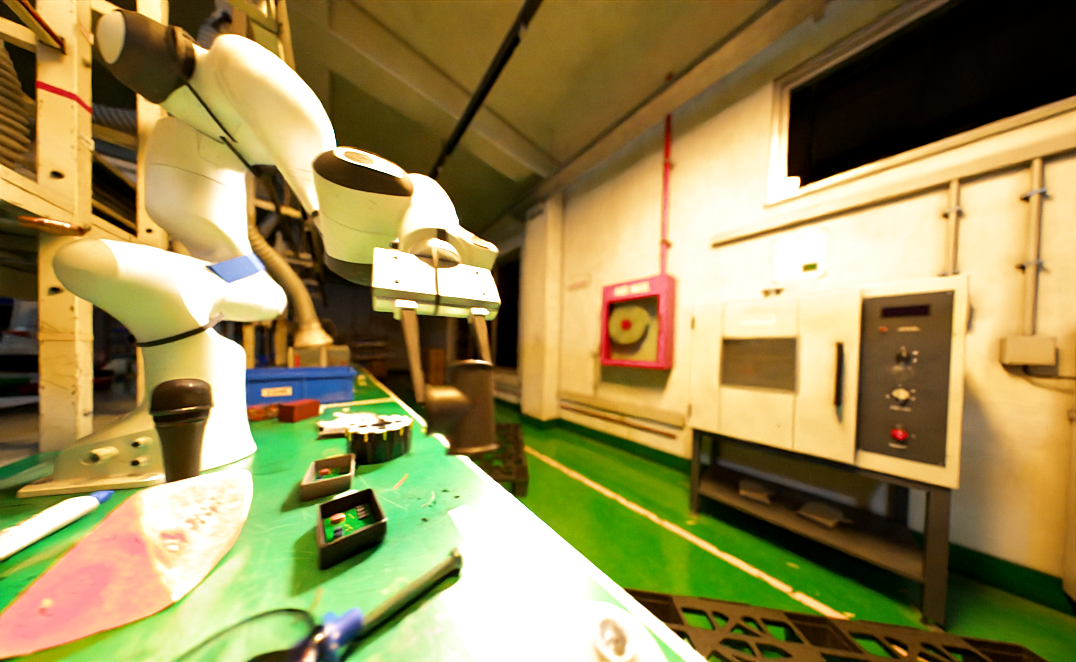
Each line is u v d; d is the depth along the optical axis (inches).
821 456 40.84
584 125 97.04
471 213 162.29
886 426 37.16
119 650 6.74
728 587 40.09
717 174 71.97
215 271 16.83
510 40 57.77
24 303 35.41
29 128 33.68
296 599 8.20
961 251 43.81
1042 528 38.62
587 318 108.51
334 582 8.82
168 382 11.95
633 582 40.56
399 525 11.71
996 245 41.50
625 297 85.63
